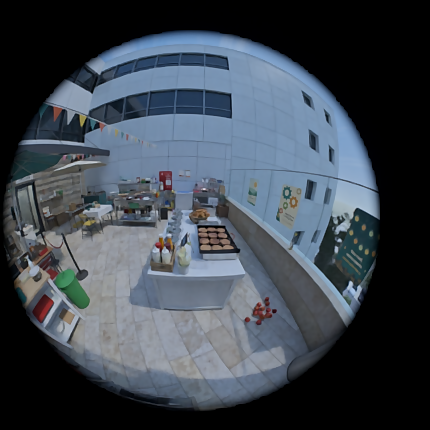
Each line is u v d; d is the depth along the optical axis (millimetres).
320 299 665
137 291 1574
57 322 466
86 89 2230
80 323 762
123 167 4998
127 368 482
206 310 1369
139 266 2107
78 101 2246
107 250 2417
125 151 4697
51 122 1508
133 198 3559
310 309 753
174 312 1325
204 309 1385
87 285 1405
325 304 559
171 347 856
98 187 5286
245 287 1714
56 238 2397
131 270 1978
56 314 569
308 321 687
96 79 2288
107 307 1177
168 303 1301
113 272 1844
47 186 2519
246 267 2173
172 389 347
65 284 793
